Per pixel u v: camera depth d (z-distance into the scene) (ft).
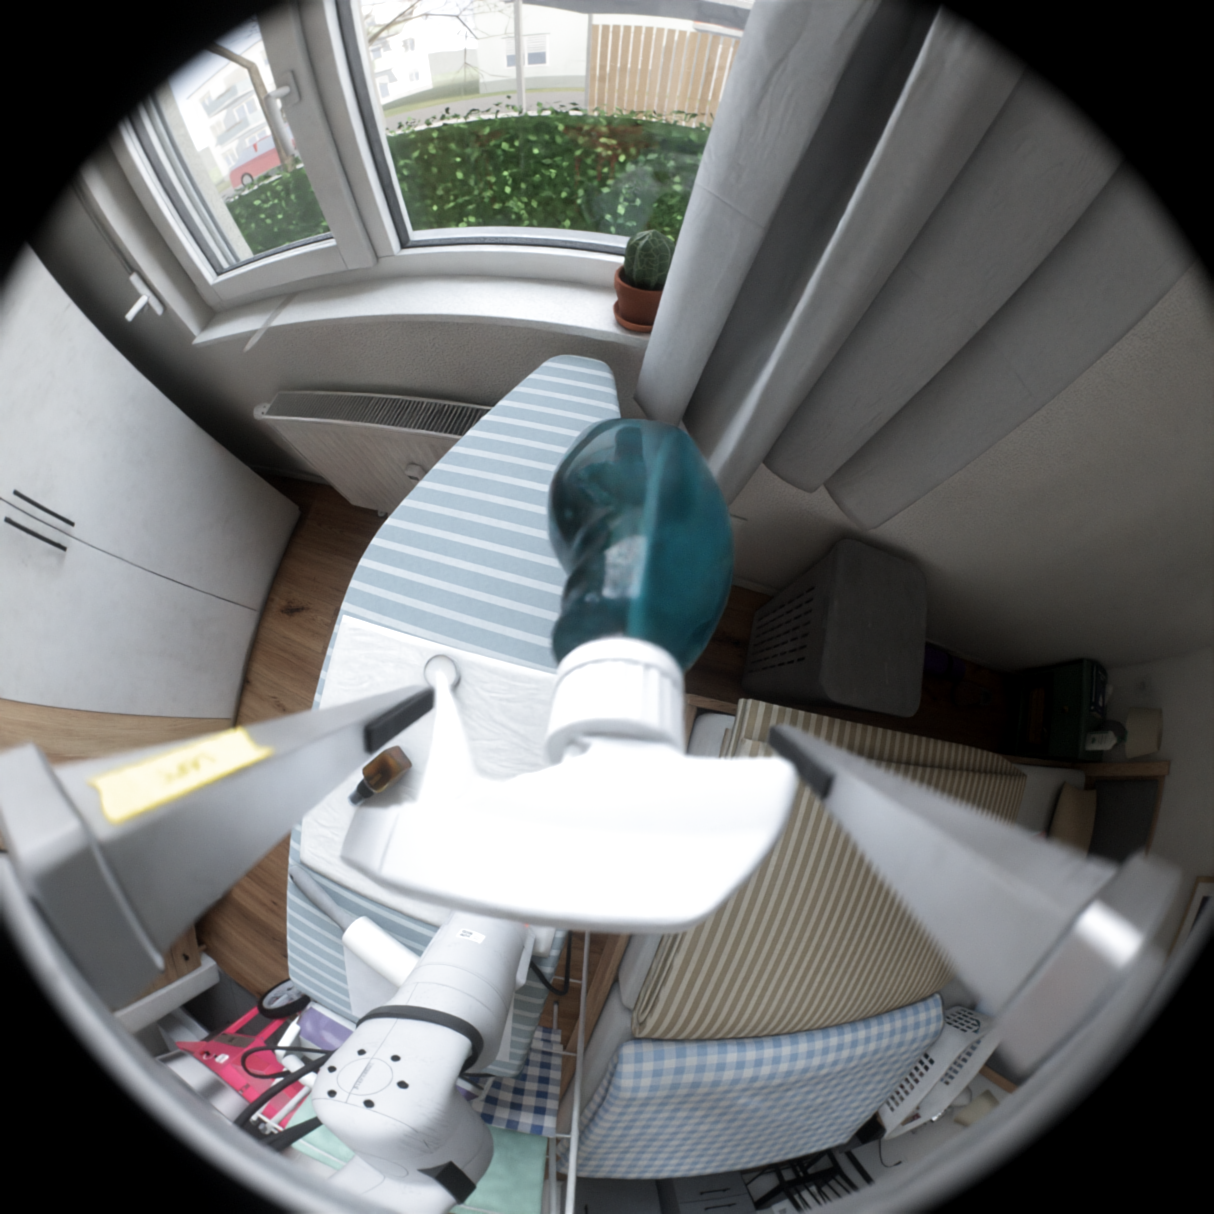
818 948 1.853
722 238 0.843
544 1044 1.821
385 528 1.478
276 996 2.237
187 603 2.710
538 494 1.541
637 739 0.274
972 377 0.849
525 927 1.121
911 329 0.819
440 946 0.810
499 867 0.196
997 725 4.292
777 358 0.950
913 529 2.430
